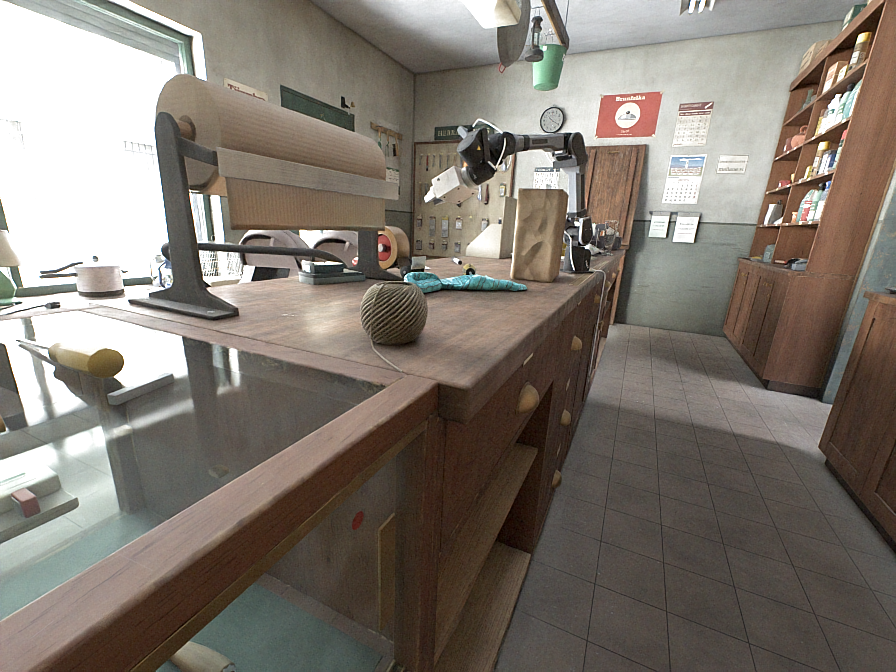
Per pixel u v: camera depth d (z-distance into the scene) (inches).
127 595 6.01
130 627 5.94
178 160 21.46
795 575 52.10
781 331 110.56
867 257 98.94
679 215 168.90
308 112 147.92
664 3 131.45
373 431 11.20
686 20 141.23
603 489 67.53
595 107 173.56
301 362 15.95
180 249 23.13
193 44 111.96
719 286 169.78
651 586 49.44
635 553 54.39
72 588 6.08
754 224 159.86
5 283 81.00
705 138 159.90
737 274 163.87
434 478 15.91
